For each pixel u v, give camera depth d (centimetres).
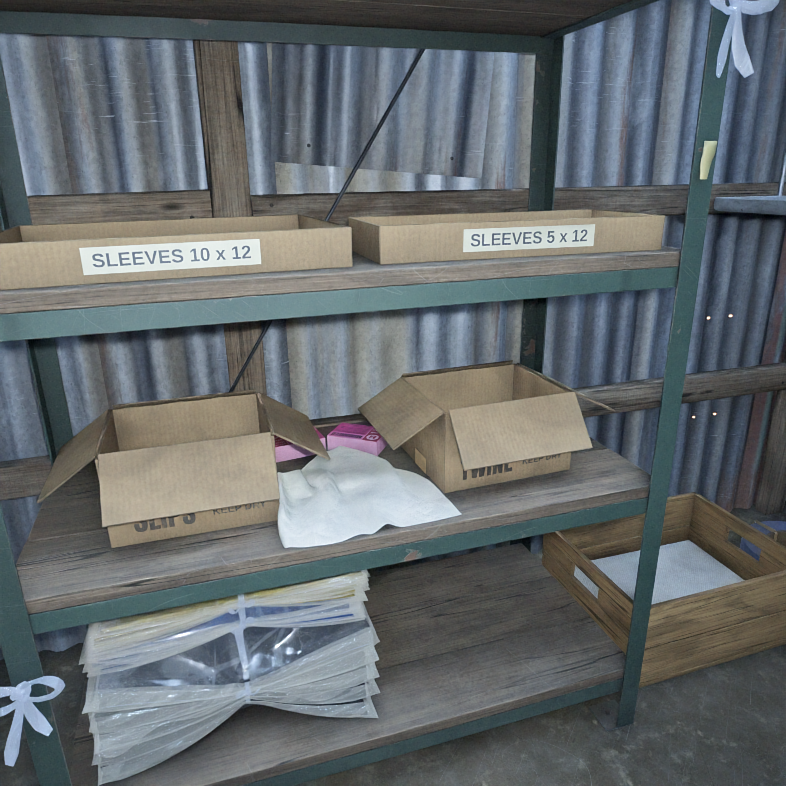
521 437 98.6
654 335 165.0
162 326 72.4
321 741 102.0
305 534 89.4
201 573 83.6
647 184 151.0
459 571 145.2
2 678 134.3
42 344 109.5
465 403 121.1
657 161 150.7
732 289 170.4
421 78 125.1
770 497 191.0
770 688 128.2
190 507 83.6
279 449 113.6
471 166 134.8
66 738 119.6
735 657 135.8
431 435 103.9
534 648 121.2
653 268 90.4
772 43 150.3
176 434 105.9
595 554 161.5
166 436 105.5
